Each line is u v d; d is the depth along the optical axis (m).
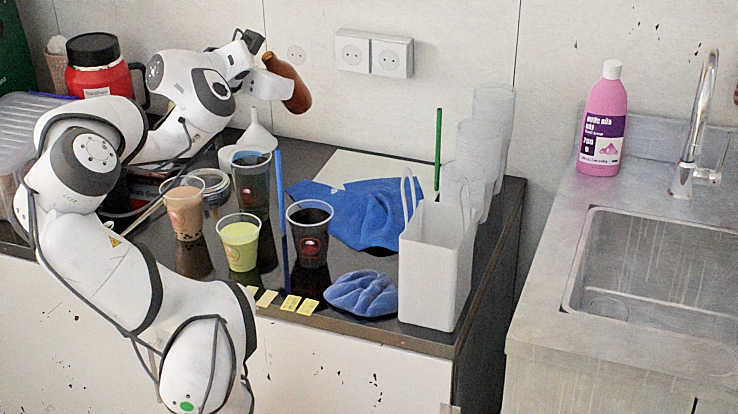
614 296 1.875
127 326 1.304
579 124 1.967
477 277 1.789
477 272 1.803
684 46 1.816
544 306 1.539
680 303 1.844
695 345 1.453
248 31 1.791
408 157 2.191
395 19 2.007
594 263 1.865
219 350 1.307
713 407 1.416
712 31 1.781
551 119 2.004
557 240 1.702
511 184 2.083
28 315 2.004
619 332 1.481
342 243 1.891
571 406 1.518
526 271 2.250
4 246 1.910
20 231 1.348
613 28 1.847
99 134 1.321
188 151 1.680
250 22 2.142
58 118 1.349
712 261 1.767
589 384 1.479
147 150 1.599
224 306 1.374
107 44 2.127
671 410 1.448
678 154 1.924
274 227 1.943
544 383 1.512
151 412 2.038
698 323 1.801
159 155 1.629
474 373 1.894
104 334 1.945
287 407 1.862
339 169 2.145
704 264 1.777
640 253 1.814
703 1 1.757
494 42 1.954
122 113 1.438
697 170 1.787
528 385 1.527
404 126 2.147
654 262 1.814
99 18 2.293
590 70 1.912
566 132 2.008
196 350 1.292
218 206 2.015
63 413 2.166
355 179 2.106
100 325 1.933
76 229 1.267
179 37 2.237
